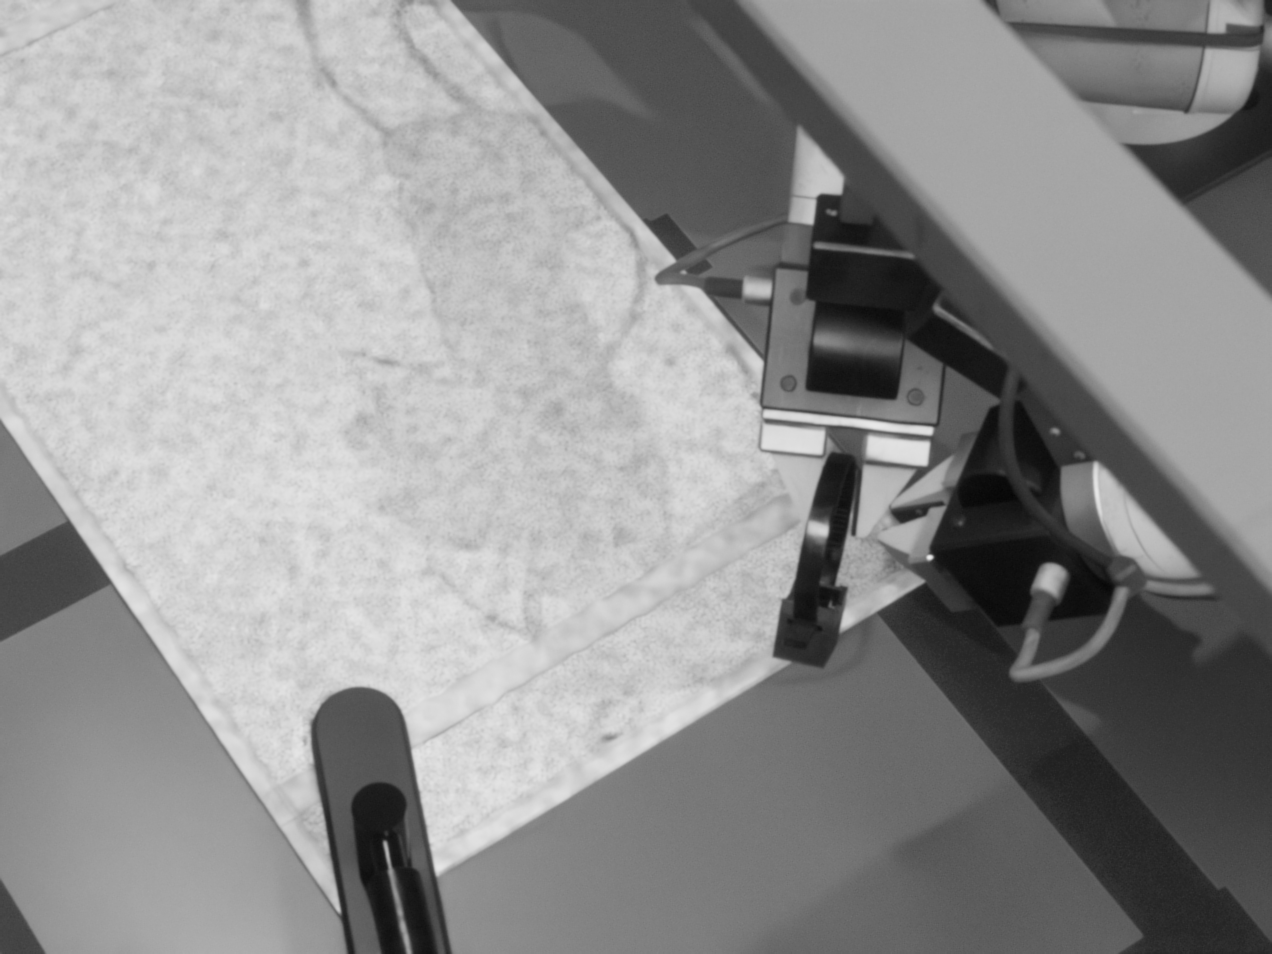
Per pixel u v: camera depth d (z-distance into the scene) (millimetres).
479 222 1351
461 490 1265
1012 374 903
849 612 1237
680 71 1414
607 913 1157
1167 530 437
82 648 1218
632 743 1197
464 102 1393
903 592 1245
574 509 1262
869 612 1238
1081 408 443
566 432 1285
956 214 455
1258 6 1125
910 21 478
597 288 1331
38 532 1250
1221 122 1372
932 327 920
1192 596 970
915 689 1221
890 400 1063
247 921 1150
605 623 1229
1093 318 444
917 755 1203
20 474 1267
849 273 969
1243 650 1237
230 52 1406
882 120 465
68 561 1242
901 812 1188
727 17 487
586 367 1305
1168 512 434
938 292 920
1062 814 1189
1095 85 1138
